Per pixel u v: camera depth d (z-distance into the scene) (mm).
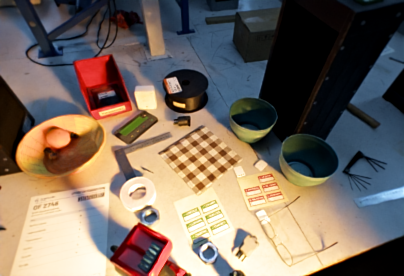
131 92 1049
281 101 823
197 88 952
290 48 715
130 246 467
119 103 902
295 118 784
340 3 528
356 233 696
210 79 1118
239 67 1181
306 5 613
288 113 805
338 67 607
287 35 715
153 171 805
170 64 1184
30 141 805
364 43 578
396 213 736
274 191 767
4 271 624
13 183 771
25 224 693
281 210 730
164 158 834
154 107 980
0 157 727
